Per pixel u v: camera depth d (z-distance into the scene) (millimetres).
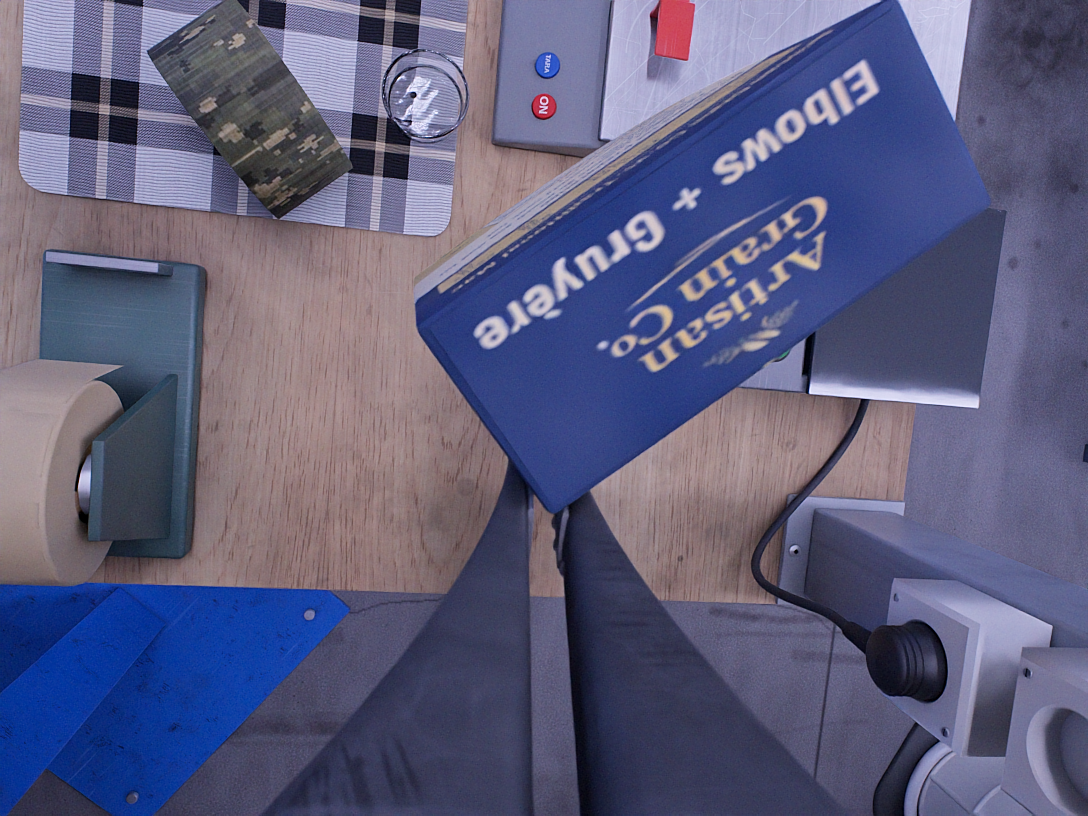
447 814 81
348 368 517
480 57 512
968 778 1508
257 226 498
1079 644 349
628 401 139
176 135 482
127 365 473
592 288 134
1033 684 318
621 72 484
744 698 1545
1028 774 317
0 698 921
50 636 1290
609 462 141
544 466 139
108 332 469
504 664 103
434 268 237
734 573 583
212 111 386
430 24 501
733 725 96
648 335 137
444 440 534
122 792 1337
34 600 1280
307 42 490
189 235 492
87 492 374
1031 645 359
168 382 462
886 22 133
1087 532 1649
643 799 86
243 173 403
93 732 1318
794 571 586
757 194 135
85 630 1141
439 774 85
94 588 1294
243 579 520
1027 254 1554
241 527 516
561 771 1491
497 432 136
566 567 140
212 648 1339
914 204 142
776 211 137
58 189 473
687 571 576
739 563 583
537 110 494
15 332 480
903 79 136
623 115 487
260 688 1360
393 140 505
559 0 490
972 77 1493
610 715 98
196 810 1375
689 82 493
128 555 485
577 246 131
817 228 139
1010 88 1510
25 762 876
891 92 136
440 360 132
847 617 528
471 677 100
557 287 132
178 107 480
